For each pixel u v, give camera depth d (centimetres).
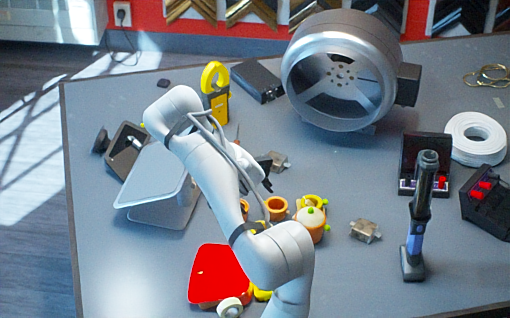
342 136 258.2
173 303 215.6
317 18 242.0
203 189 158.5
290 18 407.5
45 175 370.7
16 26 404.8
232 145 180.6
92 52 430.3
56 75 417.7
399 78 238.7
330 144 255.8
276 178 246.0
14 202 359.5
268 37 418.9
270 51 423.2
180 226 232.6
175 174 227.3
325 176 246.6
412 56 285.3
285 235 152.0
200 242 229.5
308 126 261.1
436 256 226.4
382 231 232.5
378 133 259.2
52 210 356.6
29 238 345.9
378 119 247.4
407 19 404.4
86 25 400.3
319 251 227.6
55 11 397.0
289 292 159.5
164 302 215.8
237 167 158.4
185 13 413.5
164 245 228.7
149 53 429.7
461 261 225.3
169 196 221.2
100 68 421.4
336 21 237.6
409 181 239.3
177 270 222.9
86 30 402.5
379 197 241.1
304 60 252.6
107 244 228.7
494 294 217.7
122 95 270.6
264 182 188.7
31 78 416.2
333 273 222.5
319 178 246.1
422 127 261.2
